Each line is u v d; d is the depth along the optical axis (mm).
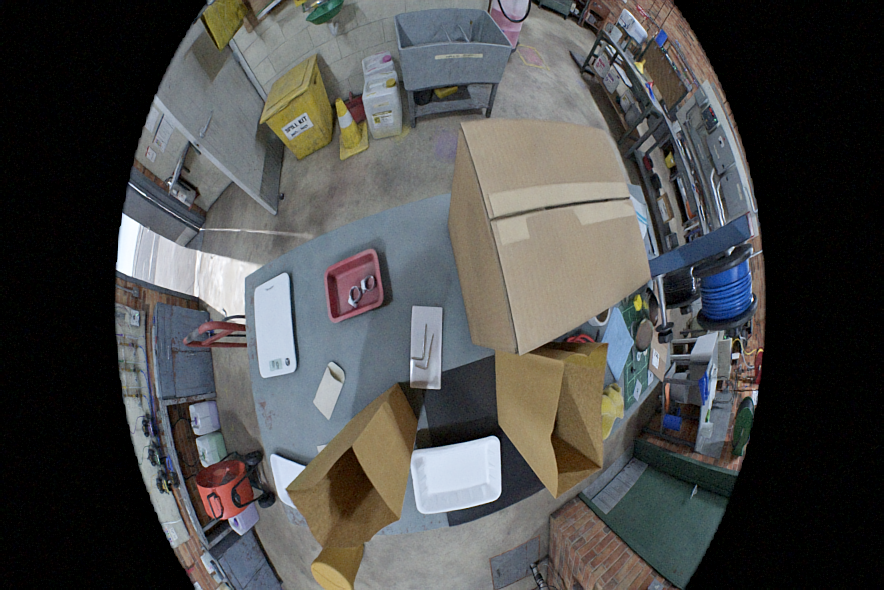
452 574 1144
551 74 1666
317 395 455
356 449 195
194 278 1281
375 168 1438
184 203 820
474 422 465
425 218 509
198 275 1285
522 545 1185
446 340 482
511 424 367
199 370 978
